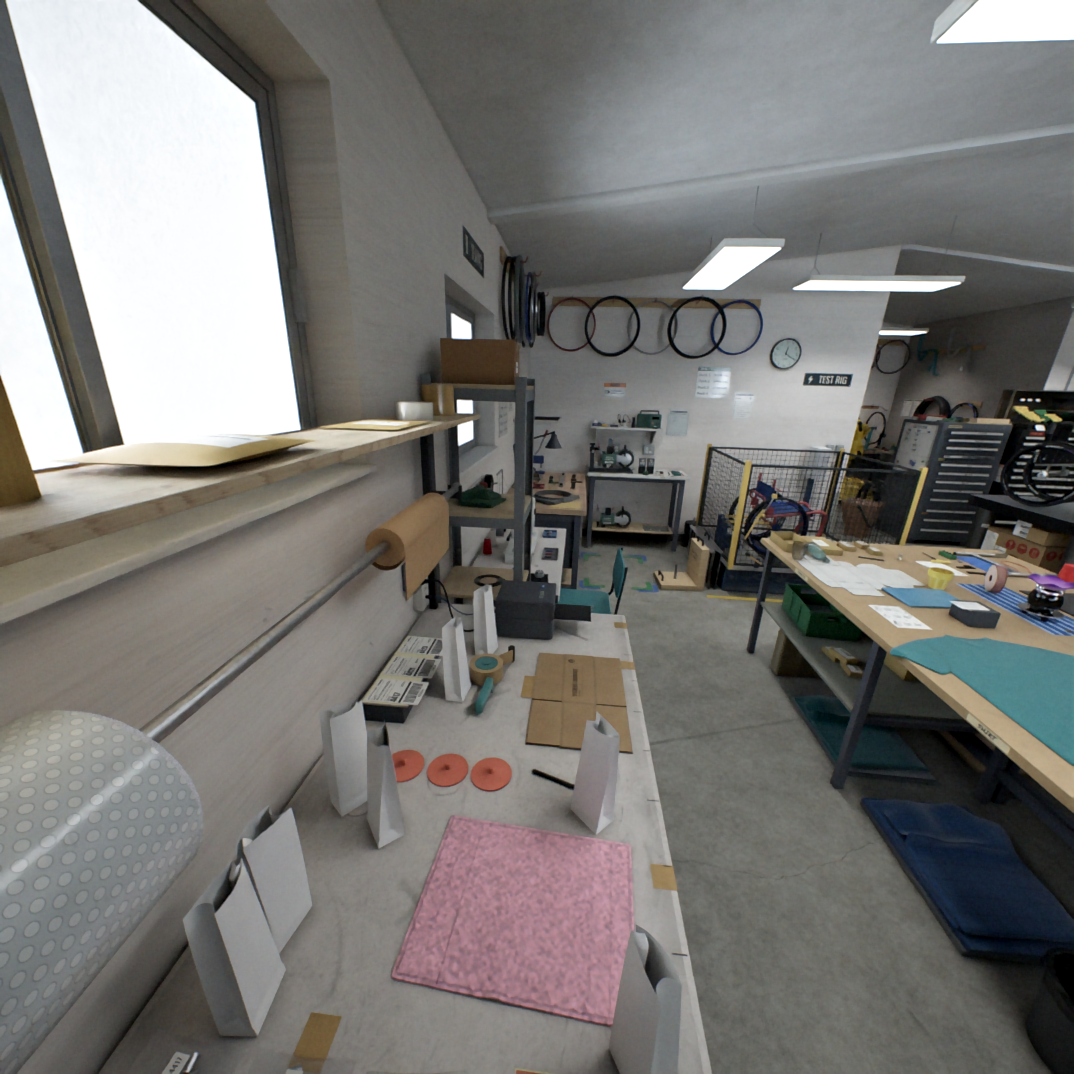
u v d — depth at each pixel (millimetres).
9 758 371
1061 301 5394
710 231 3532
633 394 5226
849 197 3095
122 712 638
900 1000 1438
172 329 845
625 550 5361
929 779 2241
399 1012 689
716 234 3624
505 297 3485
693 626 3679
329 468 1253
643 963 581
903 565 2683
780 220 3435
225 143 942
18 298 639
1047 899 1668
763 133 2142
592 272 4444
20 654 515
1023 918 1602
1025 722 1399
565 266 4128
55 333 679
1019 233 3986
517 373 1892
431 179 1743
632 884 876
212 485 459
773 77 1737
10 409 368
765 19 1444
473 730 1254
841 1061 1302
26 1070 544
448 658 1333
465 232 2251
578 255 3824
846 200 3147
